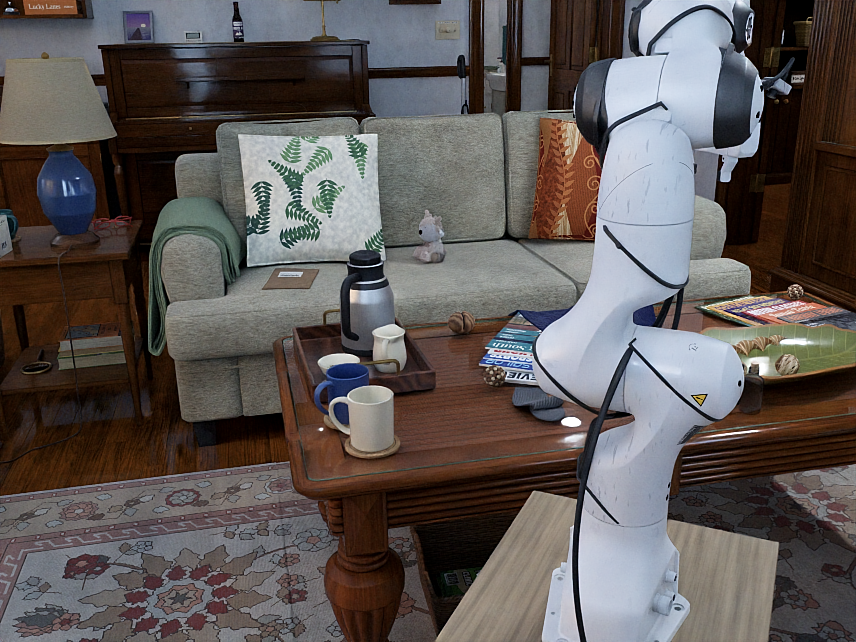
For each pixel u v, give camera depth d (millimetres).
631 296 963
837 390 1729
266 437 2699
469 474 1430
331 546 2107
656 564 1065
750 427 1555
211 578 1992
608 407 971
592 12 5732
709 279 2768
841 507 2241
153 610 1885
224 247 2649
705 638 1068
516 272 2744
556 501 1383
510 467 1444
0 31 4830
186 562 2054
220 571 2017
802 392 1722
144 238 5005
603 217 965
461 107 5178
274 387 2592
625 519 1055
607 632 1027
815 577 1959
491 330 2103
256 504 2302
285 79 4888
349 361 1815
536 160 3152
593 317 996
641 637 1035
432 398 1723
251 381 2569
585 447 1069
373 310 1878
